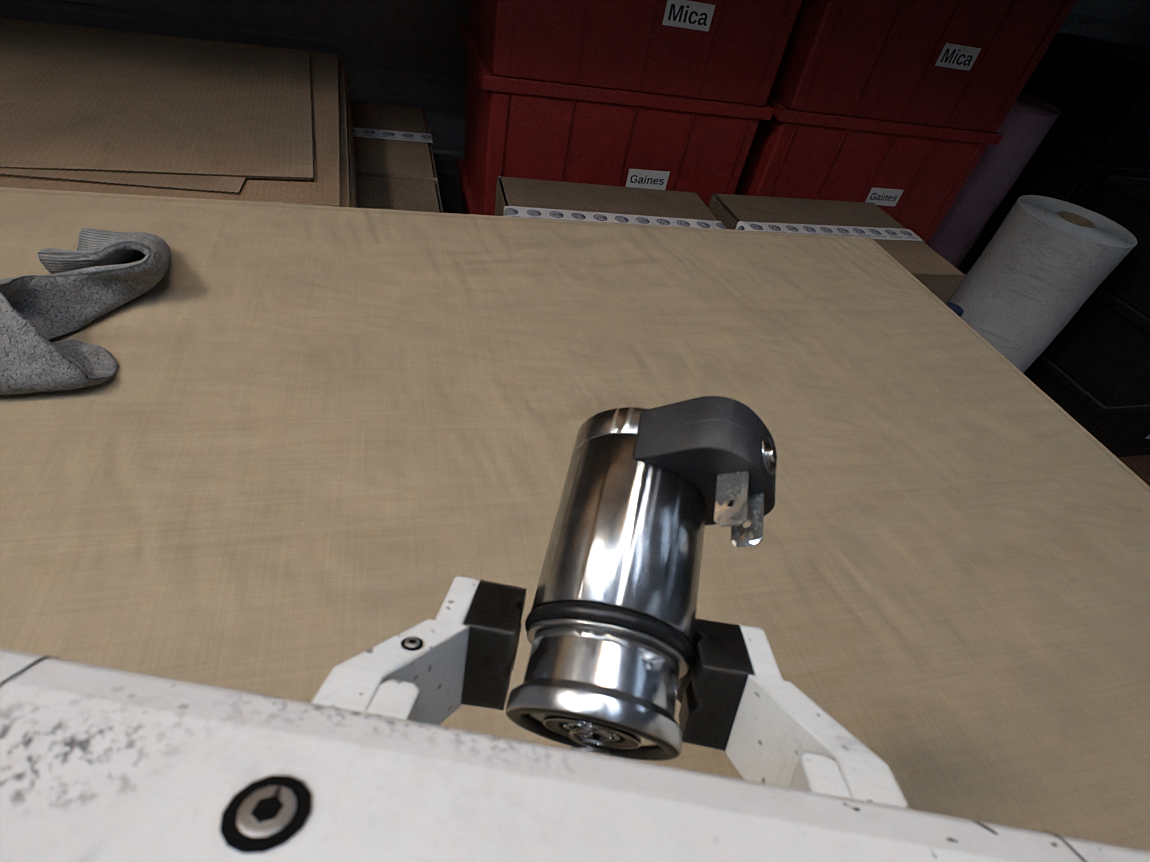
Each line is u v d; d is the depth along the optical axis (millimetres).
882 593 403
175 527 353
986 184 1609
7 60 916
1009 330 1508
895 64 1205
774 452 122
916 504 470
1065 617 413
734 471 119
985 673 372
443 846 61
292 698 297
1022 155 1569
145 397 419
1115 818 321
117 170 737
